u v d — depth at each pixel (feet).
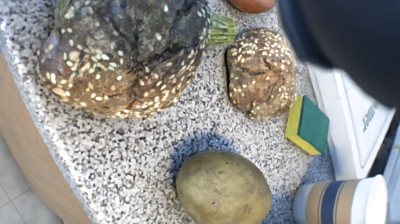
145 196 0.790
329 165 1.522
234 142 1.041
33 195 3.074
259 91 1.027
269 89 1.043
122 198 0.744
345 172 1.488
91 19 0.497
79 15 0.495
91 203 0.692
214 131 0.983
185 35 0.568
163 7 0.526
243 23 1.147
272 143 1.187
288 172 1.247
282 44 1.087
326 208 1.101
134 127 0.793
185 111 0.913
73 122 0.683
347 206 1.027
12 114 1.429
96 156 0.712
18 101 1.113
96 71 0.551
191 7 0.570
